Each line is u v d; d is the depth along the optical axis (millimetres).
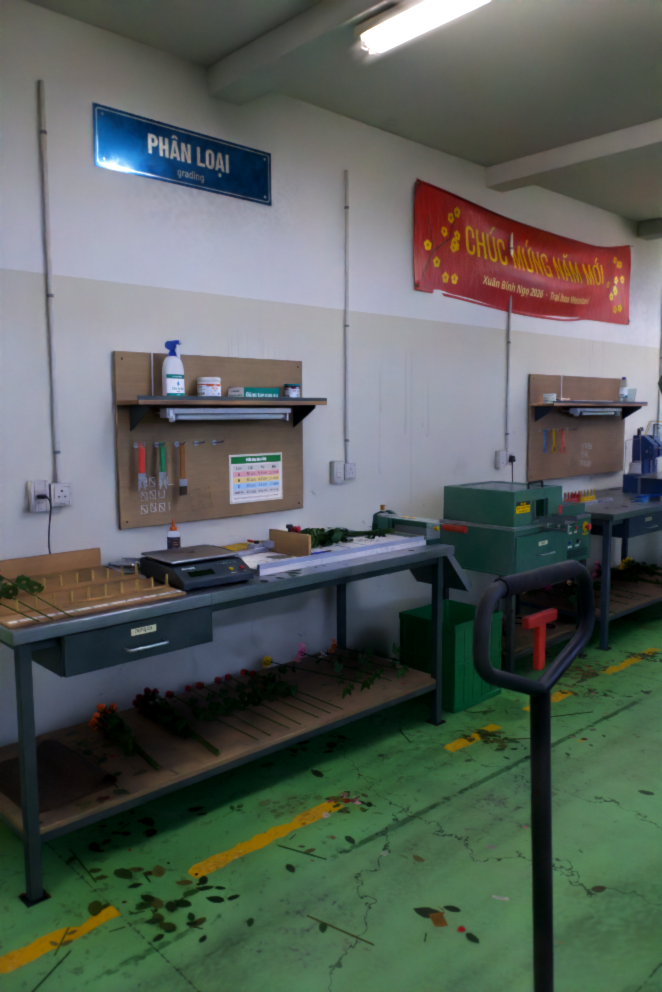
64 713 3127
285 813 2815
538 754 1277
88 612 2362
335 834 2673
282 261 3717
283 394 3753
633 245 6128
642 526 4872
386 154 4147
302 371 3857
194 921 2216
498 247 4879
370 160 4068
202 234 3399
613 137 4149
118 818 2787
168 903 2295
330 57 3009
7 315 2852
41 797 2492
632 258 6133
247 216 3556
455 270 4602
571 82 3531
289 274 3753
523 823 2738
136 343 3220
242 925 2201
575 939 2136
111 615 2372
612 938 2139
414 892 2348
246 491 3640
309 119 3764
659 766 3171
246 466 3629
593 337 5808
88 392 3092
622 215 5939
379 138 4102
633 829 2695
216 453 3510
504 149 4429
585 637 1363
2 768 2694
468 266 4670
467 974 2005
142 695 3178
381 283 4197
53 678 3083
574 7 2875
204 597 2604
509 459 5080
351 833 2679
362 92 3629
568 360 5587
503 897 2320
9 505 2911
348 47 2927
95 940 2142
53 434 3006
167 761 2758
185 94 3288
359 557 3260
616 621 5358
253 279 3607
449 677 3738
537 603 5045
